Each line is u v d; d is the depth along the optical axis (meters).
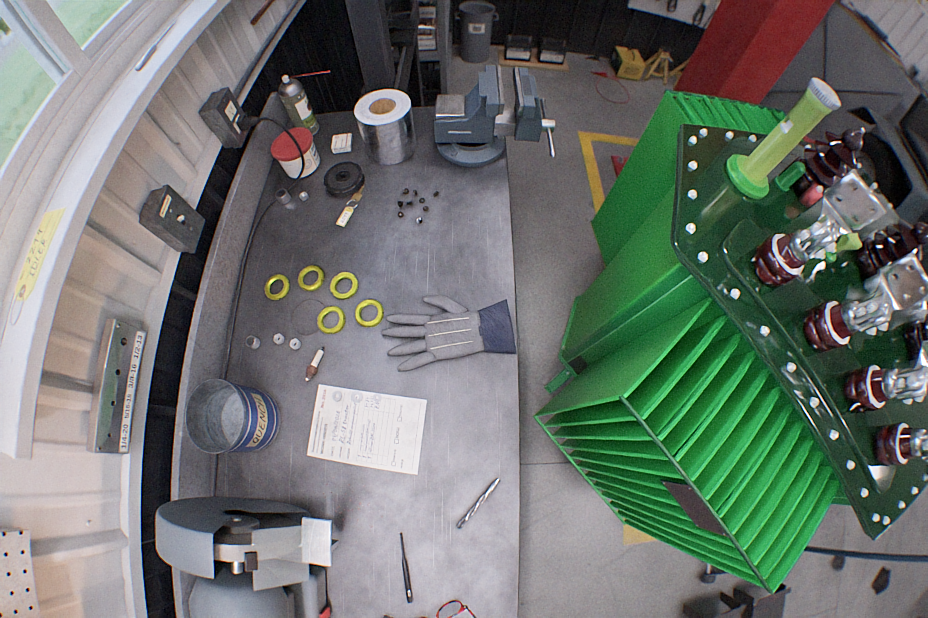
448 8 1.692
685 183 0.590
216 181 0.648
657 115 0.870
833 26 1.228
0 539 0.147
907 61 1.172
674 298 0.707
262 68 0.736
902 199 1.040
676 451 0.531
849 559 1.182
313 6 0.903
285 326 0.685
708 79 1.070
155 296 0.485
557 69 2.220
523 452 1.462
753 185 0.571
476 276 0.720
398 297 0.705
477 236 0.748
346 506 0.584
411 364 0.644
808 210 0.592
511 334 0.656
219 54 0.556
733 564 0.530
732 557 0.548
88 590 0.265
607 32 2.110
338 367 0.662
